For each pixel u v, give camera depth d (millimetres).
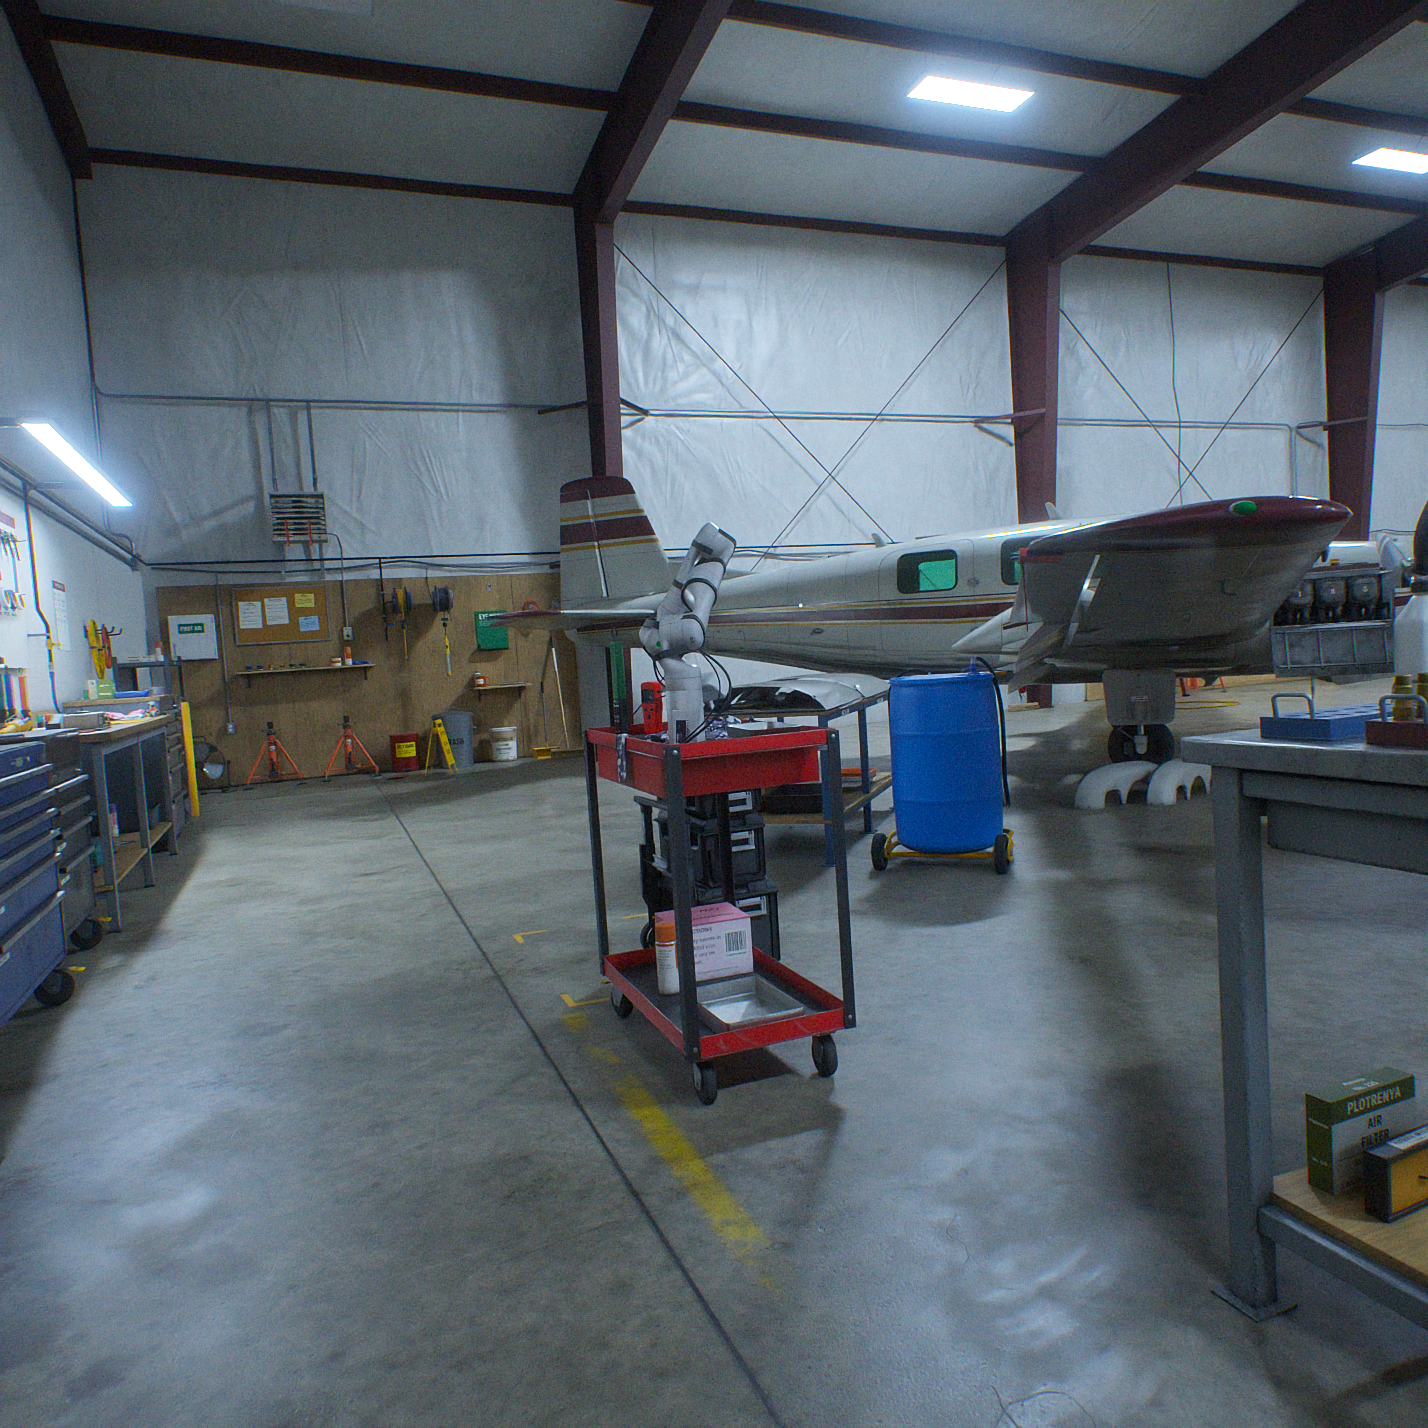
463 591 11874
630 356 12573
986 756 4893
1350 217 14811
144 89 9614
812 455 13262
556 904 4751
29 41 8478
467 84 9862
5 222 7668
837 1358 1620
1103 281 15096
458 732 11425
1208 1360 1562
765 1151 2299
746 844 3541
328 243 11317
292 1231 2096
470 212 11840
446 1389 1608
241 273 11014
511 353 12064
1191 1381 1521
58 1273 2001
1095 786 6308
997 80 10760
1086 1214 1970
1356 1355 1552
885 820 6373
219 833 7681
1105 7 9781
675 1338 1692
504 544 12095
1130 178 12238
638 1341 1691
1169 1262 1806
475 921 4535
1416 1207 1582
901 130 11556
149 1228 2145
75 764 4442
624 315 12524
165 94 9716
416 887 5322
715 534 2871
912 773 4940
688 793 2560
